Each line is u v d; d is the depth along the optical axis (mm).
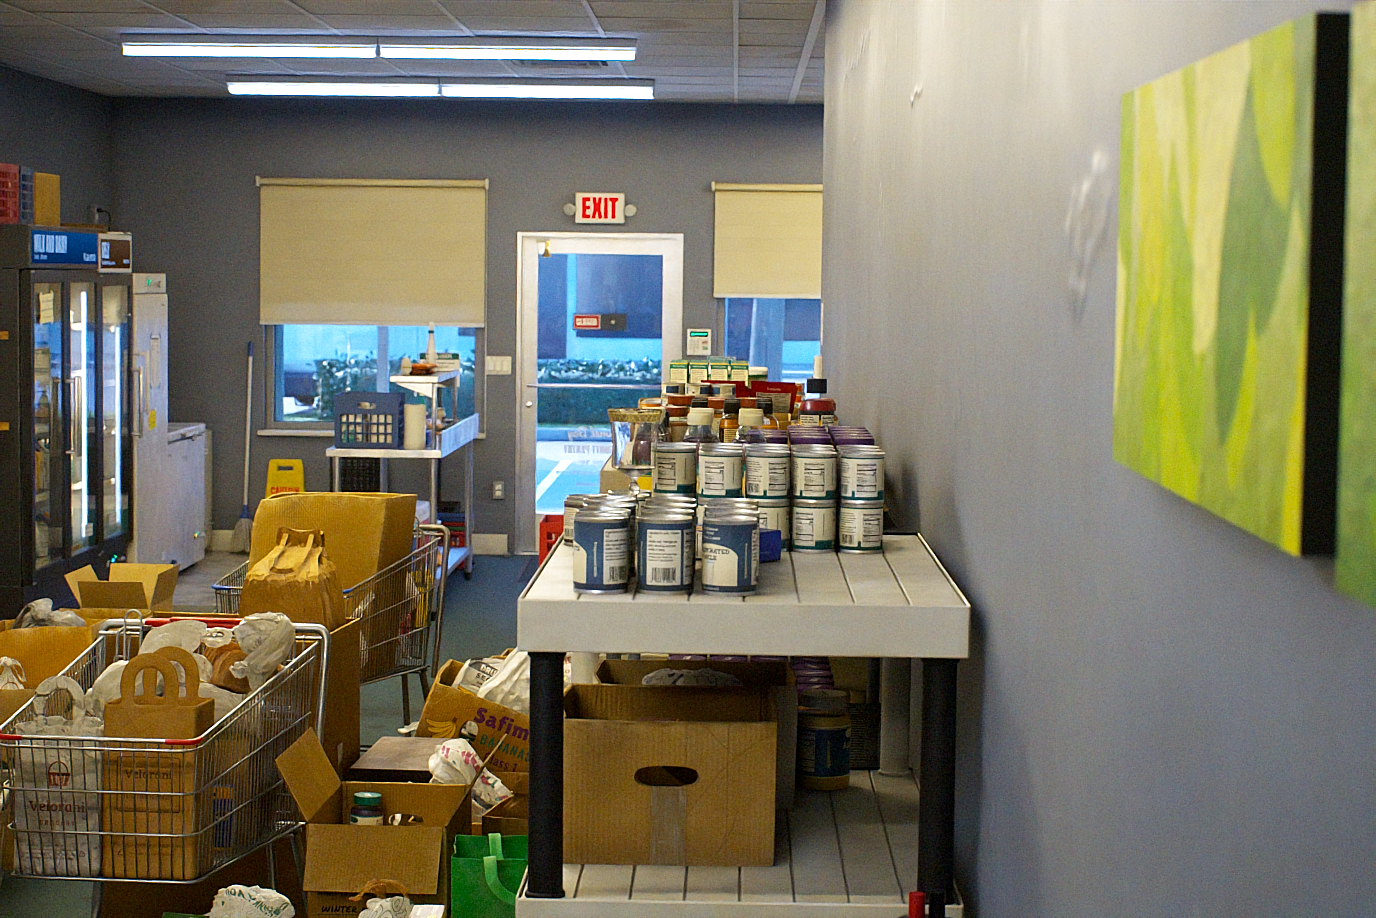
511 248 15676
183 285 15721
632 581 3368
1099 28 2225
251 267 15707
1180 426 1605
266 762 5703
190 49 11440
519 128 15618
